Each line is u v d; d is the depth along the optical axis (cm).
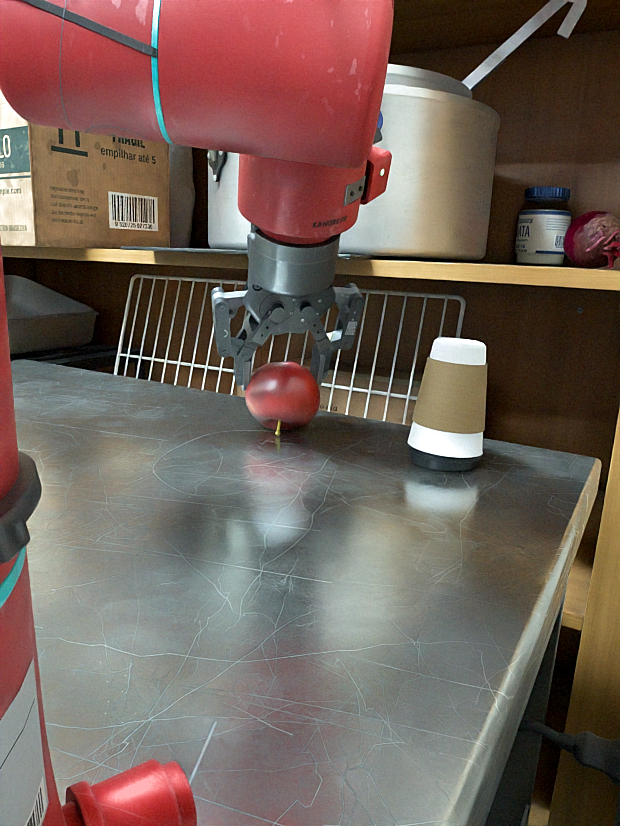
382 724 23.8
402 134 71.1
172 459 53.1
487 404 117.0
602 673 70.1
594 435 108.8
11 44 31.4
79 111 34.0
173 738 22.7
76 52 31.4
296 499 45.5
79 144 92.4
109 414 66.5
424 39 103.5
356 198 48.1
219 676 26.2
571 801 75.0
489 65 80.0
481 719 24.3
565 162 102.4
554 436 112.2
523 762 65.5
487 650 28.6
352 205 47.7
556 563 37.4
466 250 79.9
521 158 105.6
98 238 98.0
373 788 20.9
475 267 68.4
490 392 116.3
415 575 35.3
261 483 48.4
